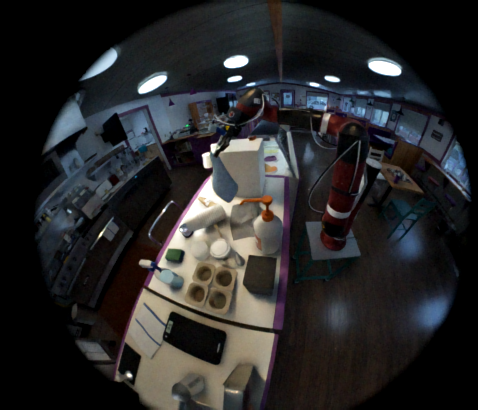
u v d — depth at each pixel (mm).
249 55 1796
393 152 2329
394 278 1074
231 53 1542
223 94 6140
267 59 2189
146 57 719
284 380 663
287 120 484
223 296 541
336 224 491
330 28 547
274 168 1469
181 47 865
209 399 217
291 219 1610
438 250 1015
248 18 572
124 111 1737
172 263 672
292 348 881
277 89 7207
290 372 713
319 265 1432
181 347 365
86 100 632
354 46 734
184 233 752
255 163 761
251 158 740
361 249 1457
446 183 1163
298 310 1135
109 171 1816
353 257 767
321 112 396
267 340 400
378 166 392
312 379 621
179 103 3358
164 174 2584
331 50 1125
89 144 1243
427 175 1788
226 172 635
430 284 787
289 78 4975
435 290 694
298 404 453
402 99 1730
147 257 1693
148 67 969
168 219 2228
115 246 1482
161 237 1955
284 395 548
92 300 916
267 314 475
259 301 517
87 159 1225
